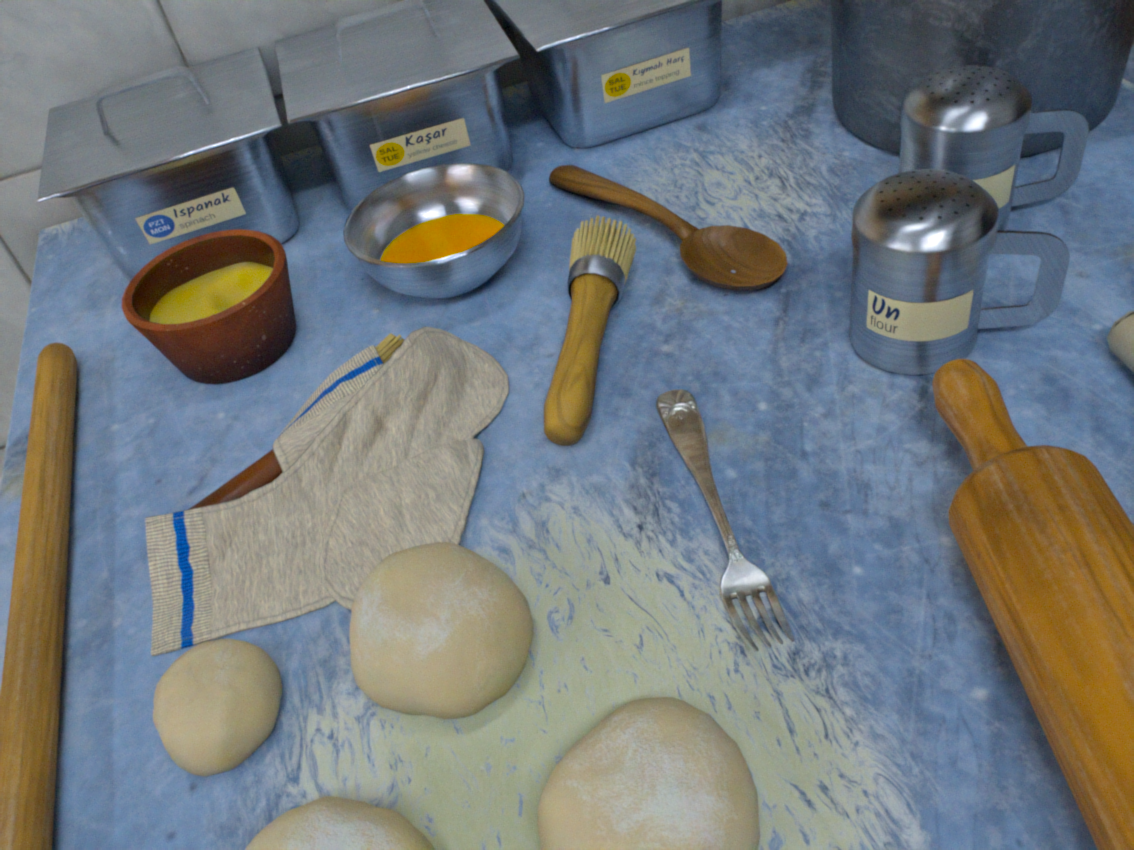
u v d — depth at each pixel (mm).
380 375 583
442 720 460
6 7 762
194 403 661
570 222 743
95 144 734
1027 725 413
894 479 518
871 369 578
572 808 370
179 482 608
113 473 624
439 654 431
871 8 674
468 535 539
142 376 693
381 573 462
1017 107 580
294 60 786
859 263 544
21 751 456
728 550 492
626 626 480
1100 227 636
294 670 494
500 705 460
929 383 563
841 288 636
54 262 829
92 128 756
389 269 647
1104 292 592
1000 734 412
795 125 789
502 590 454
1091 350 560
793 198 717
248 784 453
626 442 569
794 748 422
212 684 449
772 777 415
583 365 583
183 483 607
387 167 768
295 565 540
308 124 892
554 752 438
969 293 530
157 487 608
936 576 472
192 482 606
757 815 380
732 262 673
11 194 852
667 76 790
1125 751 341
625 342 633
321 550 543
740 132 796
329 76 752
